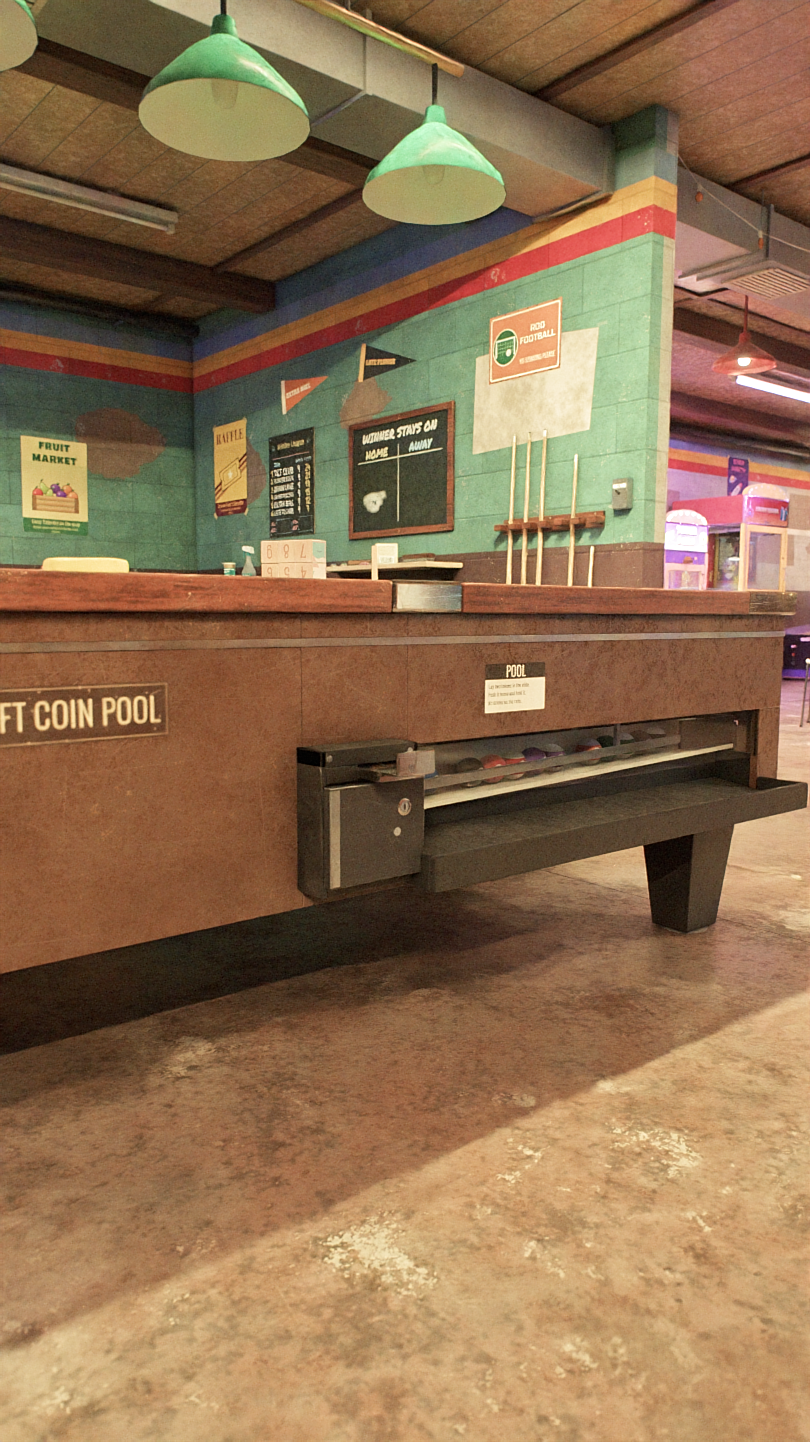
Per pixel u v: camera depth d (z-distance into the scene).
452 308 4.905
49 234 5.225
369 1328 1.053
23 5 1.620
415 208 2.481
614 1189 1.309
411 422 5.184
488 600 1.693
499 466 4.732
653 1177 1.338
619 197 4.098
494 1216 1.250
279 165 4.491
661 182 3.995
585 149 3.988
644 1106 1.530
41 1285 1.118
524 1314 1.075
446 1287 1.118
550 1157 1.386
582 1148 1.409
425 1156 1.387
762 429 10.024
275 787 1.479
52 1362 1.003
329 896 1.480
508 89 3.703
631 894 2.693
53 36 3.003
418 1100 1.546
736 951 2.237
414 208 2.481
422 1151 1.400
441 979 2.058
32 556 6.380
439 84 3.499
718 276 5.062
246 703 1.435
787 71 3.697
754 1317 1.072
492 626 1.732
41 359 6.306
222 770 1.420
